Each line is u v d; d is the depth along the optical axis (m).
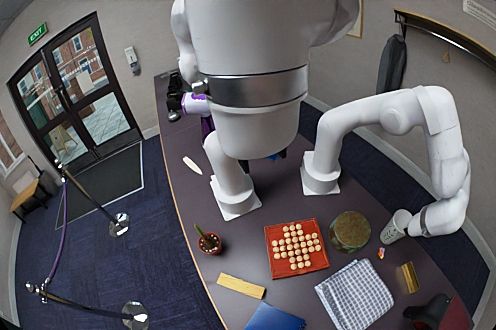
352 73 1.839
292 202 0.580
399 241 0.406
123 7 1.321
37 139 1.475
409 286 0.288
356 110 0.444
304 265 0.403
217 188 0.558
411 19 0.833
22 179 1.366
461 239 0.826
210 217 0.569
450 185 0.173
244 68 0.086
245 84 0.092
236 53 0.080
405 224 0.378
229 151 0.145
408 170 1.579
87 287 0.958
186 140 0.893
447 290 0.209
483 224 0.605
